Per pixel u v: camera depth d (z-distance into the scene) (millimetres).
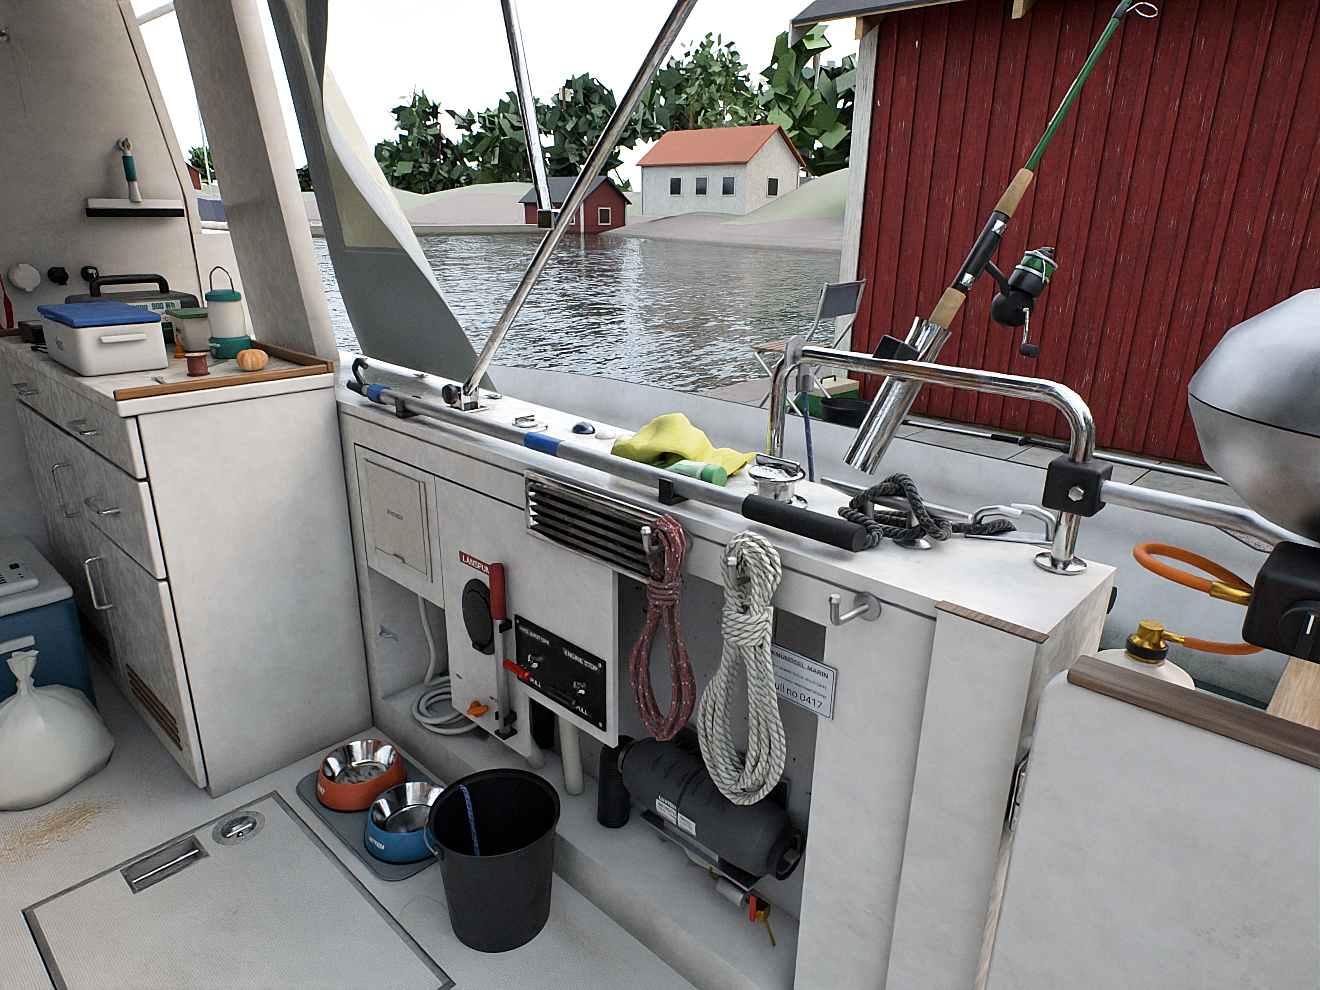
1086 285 4304
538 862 1370
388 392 1646
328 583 1827
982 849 894
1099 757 742
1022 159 4375
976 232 4623
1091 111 4109
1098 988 796
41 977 1347
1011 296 1113
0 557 2005
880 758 984
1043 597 894
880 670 955
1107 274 4213
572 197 1306
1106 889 767
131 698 1995
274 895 1513
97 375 1645
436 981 1350
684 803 1337
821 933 1120
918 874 960
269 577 1726
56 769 1718
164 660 1678
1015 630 816
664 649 1486
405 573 1712
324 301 2137
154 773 1831
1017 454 4351
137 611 1743
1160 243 4037
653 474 1175
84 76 2151
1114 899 764
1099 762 743
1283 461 619
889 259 5010
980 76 4423
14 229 2121
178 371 1705
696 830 1321
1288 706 2270
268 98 1985
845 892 1072
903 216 4889
